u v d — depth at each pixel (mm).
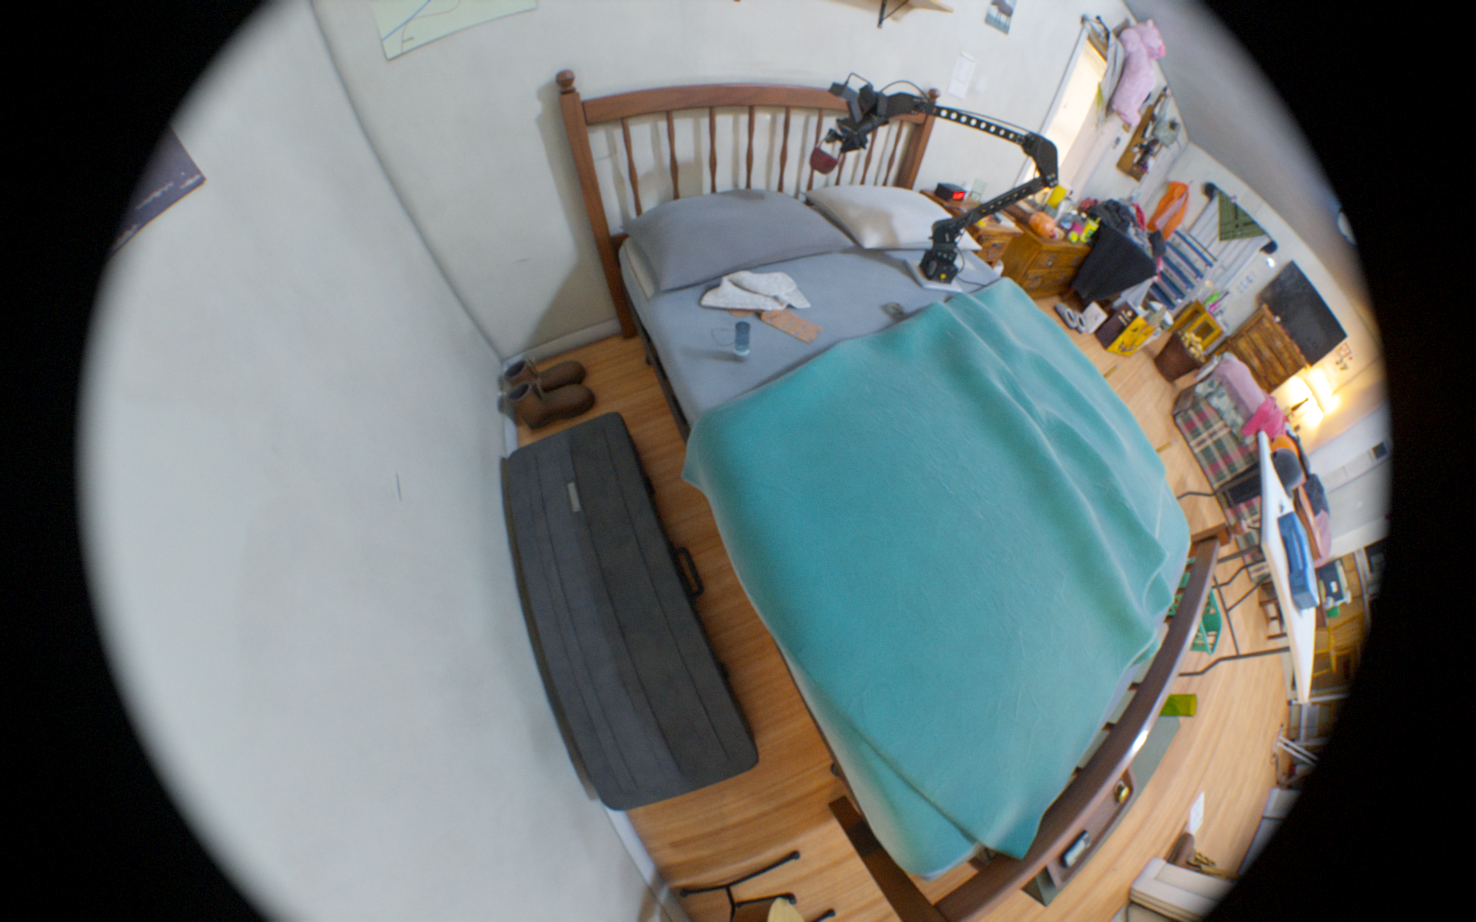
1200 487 1155
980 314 810
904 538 544
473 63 390
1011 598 486
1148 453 633
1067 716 364
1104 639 422
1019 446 603
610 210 993
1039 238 1311
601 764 599
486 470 913
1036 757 338
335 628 253
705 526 1084
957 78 771
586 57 517
